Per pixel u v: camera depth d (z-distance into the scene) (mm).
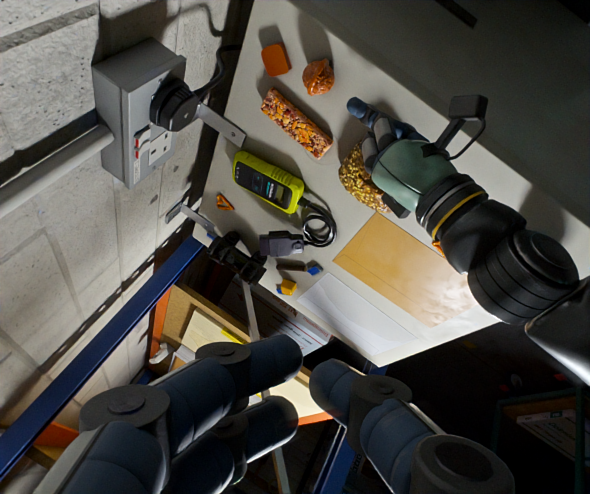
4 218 349
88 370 695
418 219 329
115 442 63
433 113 413
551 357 1887
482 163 427
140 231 685
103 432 65
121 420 70
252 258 746
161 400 77
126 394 78
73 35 291
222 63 452
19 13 243
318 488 797
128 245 676
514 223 283
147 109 367
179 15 402
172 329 1158
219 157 629
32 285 466
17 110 288
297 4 401
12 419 696
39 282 477
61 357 725
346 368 123
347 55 412
